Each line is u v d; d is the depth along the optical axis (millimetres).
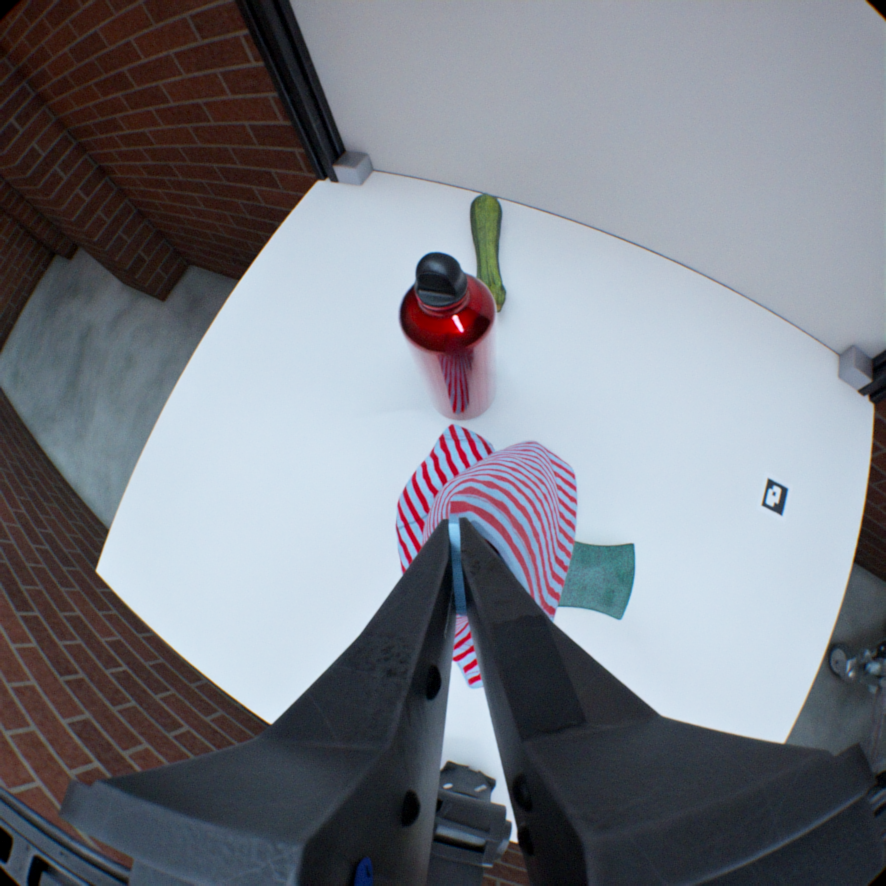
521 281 469
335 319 483
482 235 456
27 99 583
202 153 819
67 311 1857
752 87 204
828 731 925
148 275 1552
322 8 285
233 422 466
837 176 220
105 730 540
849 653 912
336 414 453
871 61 100
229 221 1149
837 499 361
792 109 197
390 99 405
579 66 278
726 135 266
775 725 308
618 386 426
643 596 372
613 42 237
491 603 65
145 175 1021
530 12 239
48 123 727
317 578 411
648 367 428
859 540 933
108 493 1497
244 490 443
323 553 417
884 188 188
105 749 493
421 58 332
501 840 216
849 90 140
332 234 520
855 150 183
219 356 492
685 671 346
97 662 715
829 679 991
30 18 273
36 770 318
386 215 518
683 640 354
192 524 441
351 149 517
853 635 1014
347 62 361
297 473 441
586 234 479
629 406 420
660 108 280
